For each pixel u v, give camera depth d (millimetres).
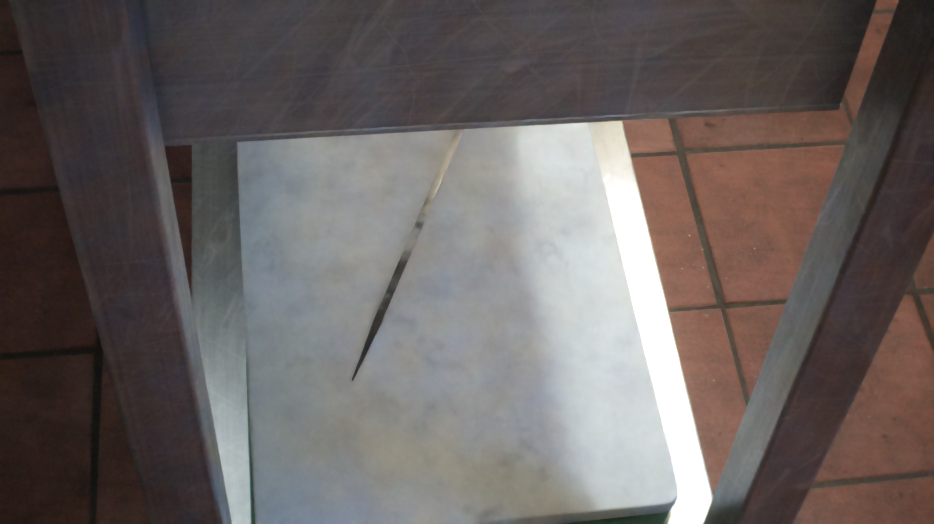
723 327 1424
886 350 1417
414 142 1202
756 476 837
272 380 1053
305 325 1084
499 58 603
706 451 1336
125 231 592
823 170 1558
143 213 585
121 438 1313
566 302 1110
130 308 634
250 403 1040
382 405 1045
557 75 615
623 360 1080
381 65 598
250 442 1038
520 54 603
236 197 1234
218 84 595
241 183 1165
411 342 1080
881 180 627
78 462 1296
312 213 1150
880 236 660
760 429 821
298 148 1191
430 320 1093
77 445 1306
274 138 625
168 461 741
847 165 663
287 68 593
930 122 599
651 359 1154
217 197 1232
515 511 998
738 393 1377
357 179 1174
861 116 642
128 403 694
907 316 1444
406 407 1045
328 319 1088
